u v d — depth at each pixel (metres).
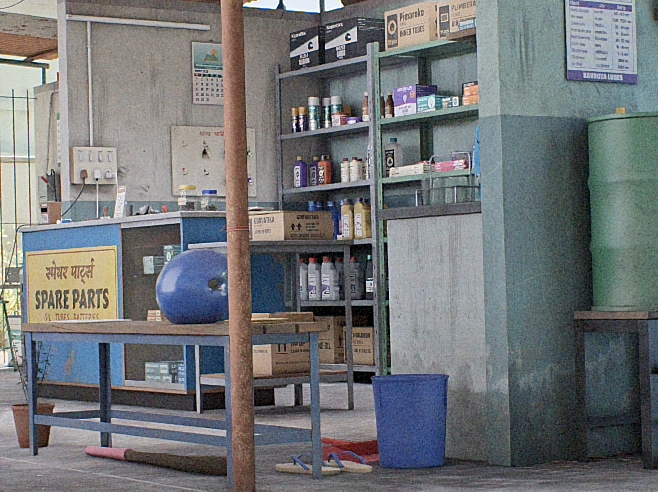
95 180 9.183
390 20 9.052
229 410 4.659
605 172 4.962
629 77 5.304
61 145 9.225
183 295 4.924
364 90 9.783
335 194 10.033
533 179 5.069
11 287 12.753
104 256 8.150
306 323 4.759
